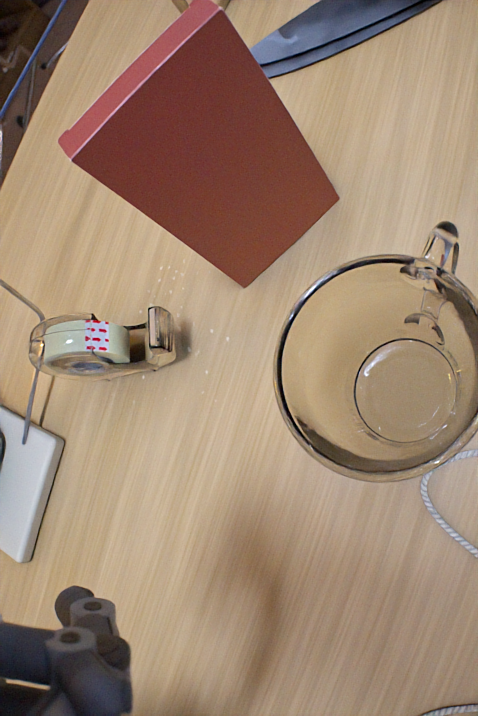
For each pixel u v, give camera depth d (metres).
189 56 0.183
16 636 0.120
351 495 0.270
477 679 0.218
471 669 0.221
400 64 0.314
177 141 0.213
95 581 0.332
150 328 0.298
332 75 0.337
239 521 0.296
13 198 0.472
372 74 0.322
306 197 0.292
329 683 0.250
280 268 0.321
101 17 0.486
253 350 0.317
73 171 0.438
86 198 0.420
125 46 0.452
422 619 0.238
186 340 0.341
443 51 0.302
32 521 0.354
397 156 0.301
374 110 0.316
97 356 0.316
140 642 0.306
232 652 0.278
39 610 0.348
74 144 0.191
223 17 0.177
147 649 0.303
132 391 0.352
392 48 0.320
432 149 0.292
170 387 0.338
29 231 0.447
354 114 0.322
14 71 1.952
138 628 0.309
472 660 0.222
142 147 0.205
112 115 0.186
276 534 0.284
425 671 0.230
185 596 0.300
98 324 0.307
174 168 0.223
